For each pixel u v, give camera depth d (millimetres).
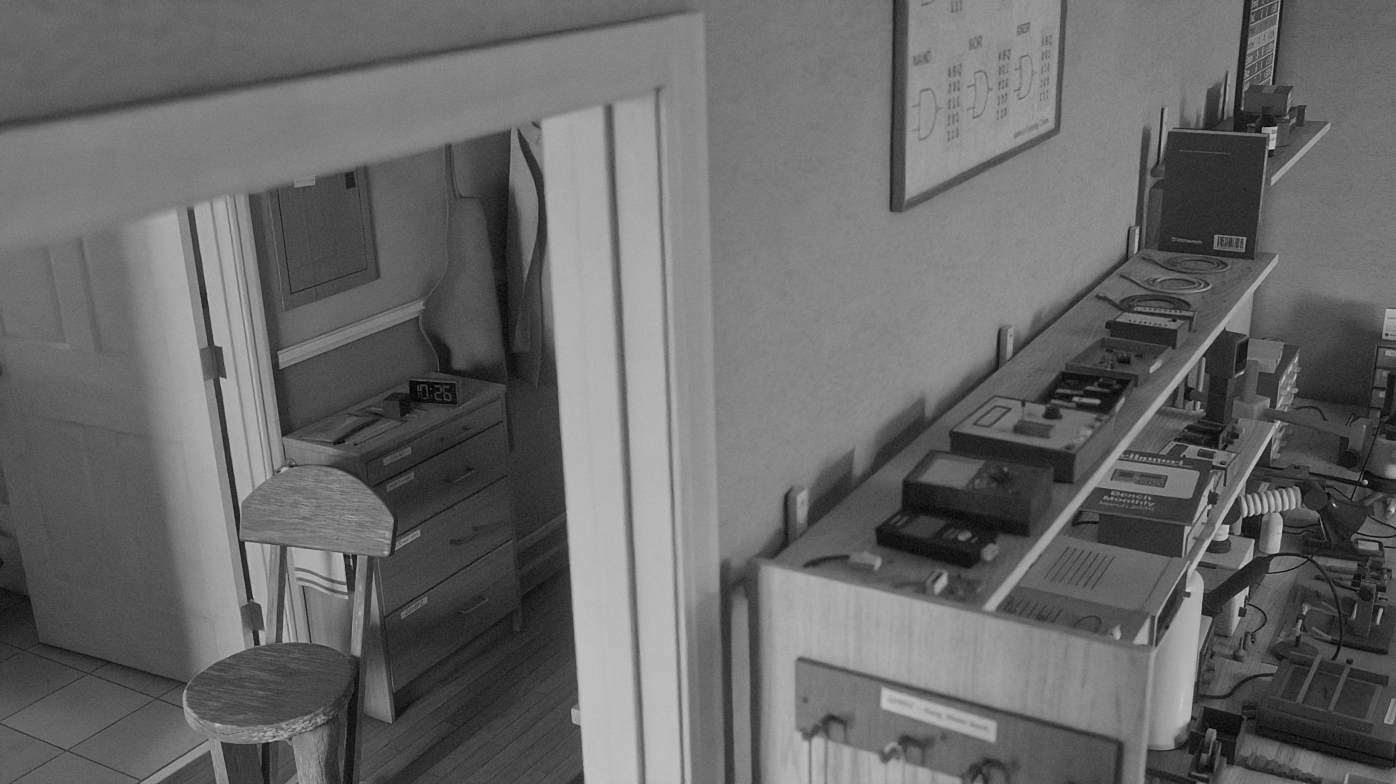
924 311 1900
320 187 3926
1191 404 3442
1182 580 2121
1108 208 2620
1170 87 2888
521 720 4084
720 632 1489
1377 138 3845
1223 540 2872
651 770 1515
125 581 4266
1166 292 2514
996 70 1973
